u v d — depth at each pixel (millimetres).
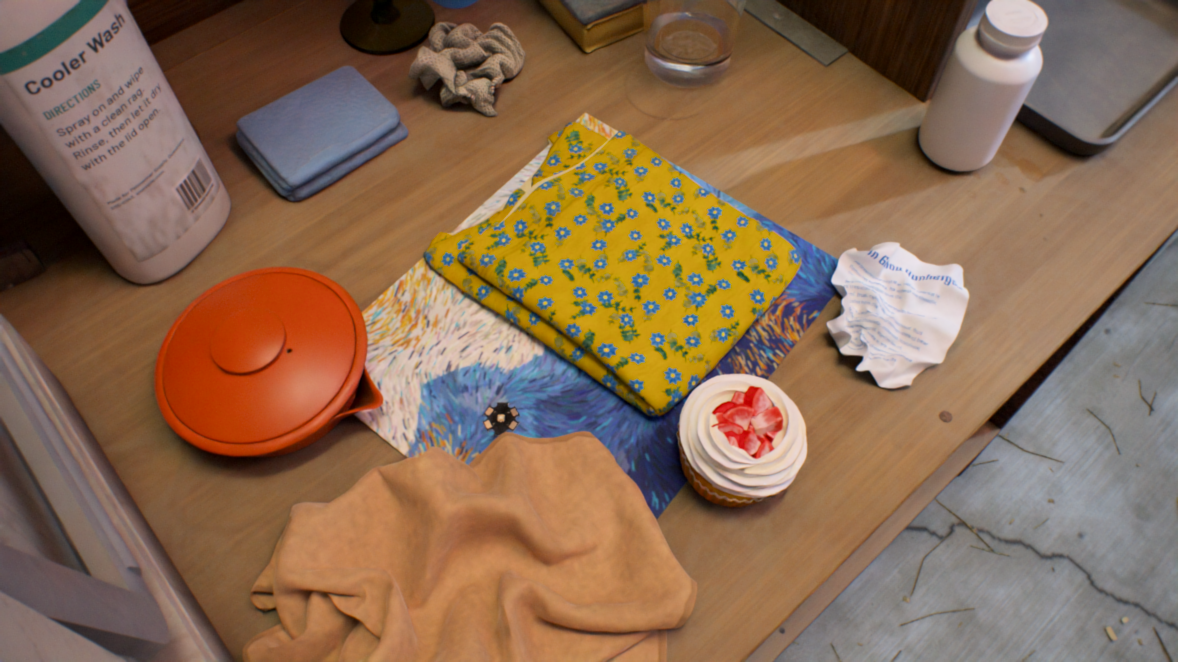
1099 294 548
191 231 542
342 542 441
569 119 624
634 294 515
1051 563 1270
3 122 435
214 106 630
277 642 427
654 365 490
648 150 580
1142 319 1490
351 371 478
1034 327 535
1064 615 1231
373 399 479
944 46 592
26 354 443
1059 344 530
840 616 1230
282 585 421
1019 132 620
